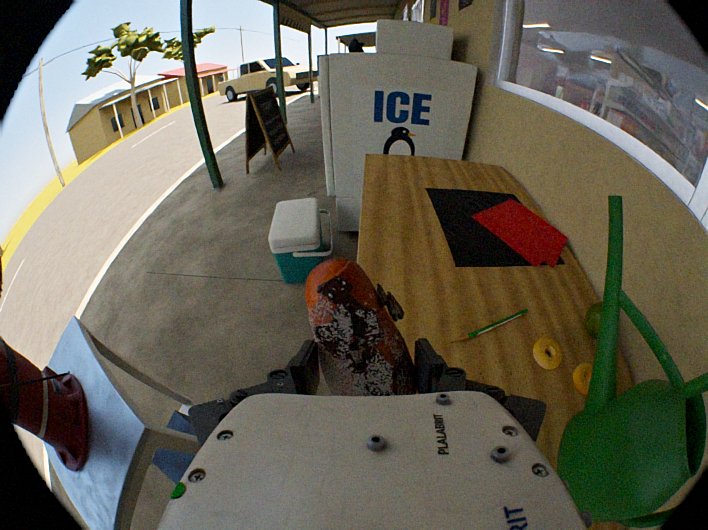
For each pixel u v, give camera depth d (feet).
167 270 4.547
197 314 3.825
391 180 2.256
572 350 1.030
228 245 5.180
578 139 1.429
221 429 0.170
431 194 2.091
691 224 0.462
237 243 5.232
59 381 0.397
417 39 3.235
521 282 1.395
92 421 0.438
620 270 0.603
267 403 0.230
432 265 1.486
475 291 1.346
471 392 0.255
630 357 0.907
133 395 2.430
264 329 3.752
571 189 1.644
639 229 0.928
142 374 1.504
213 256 4.914
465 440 0.164
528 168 2.300
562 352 1.031
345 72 3.017
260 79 23.319
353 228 5.291
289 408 0.223
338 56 2.817
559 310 1.231
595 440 0.476
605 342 0.638
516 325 1.176
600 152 1.206
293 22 10.062
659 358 0.368
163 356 3.114
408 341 1.130
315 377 0.447
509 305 1.272
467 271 1.456
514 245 1.626
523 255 1.558
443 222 1.800
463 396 0.247
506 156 2.758
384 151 4.025
